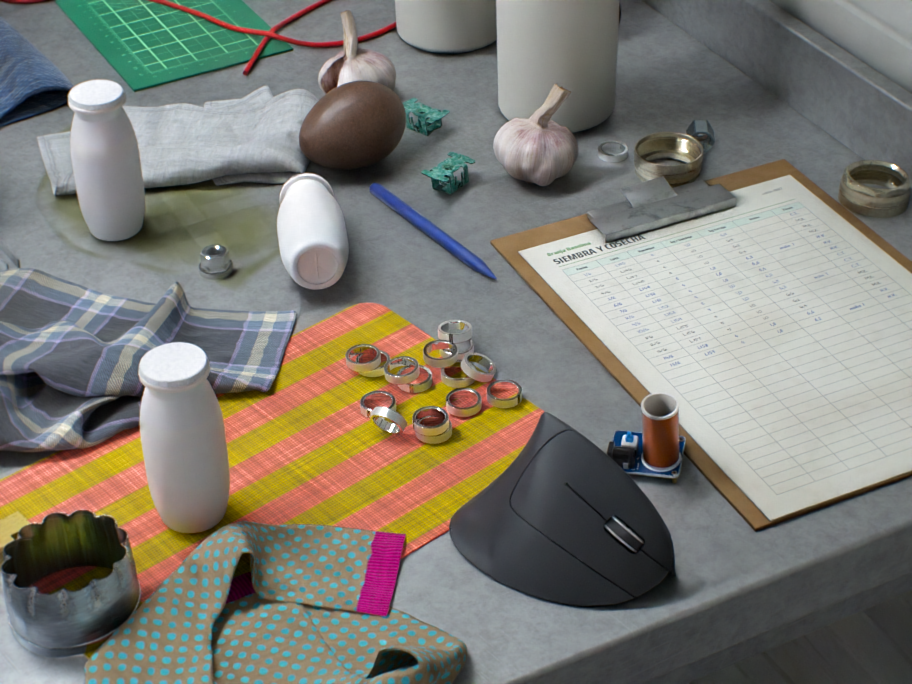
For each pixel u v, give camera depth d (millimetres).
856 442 1065
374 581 981
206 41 1489
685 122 1373
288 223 1195
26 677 934
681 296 1186
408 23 1462
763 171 1309
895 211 1259
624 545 972
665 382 1114
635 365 1128
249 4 1546
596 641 947
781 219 1257
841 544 1002
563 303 1184
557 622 958
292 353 1149
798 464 1050
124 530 959
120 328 1174
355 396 1113
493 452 1068
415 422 1072
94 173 1219
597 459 964
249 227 1268
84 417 1079
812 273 1204
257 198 1299
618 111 1388
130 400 1105
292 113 1353
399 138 1316
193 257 1240
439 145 1353
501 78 1361
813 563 992
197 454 979
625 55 1460
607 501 960
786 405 1093
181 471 983
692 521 1019
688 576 984
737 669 1774
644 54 1461
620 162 1329
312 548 1000
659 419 1018
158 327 1141
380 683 878
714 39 1454
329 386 1121
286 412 1102
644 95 1407
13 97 1395
